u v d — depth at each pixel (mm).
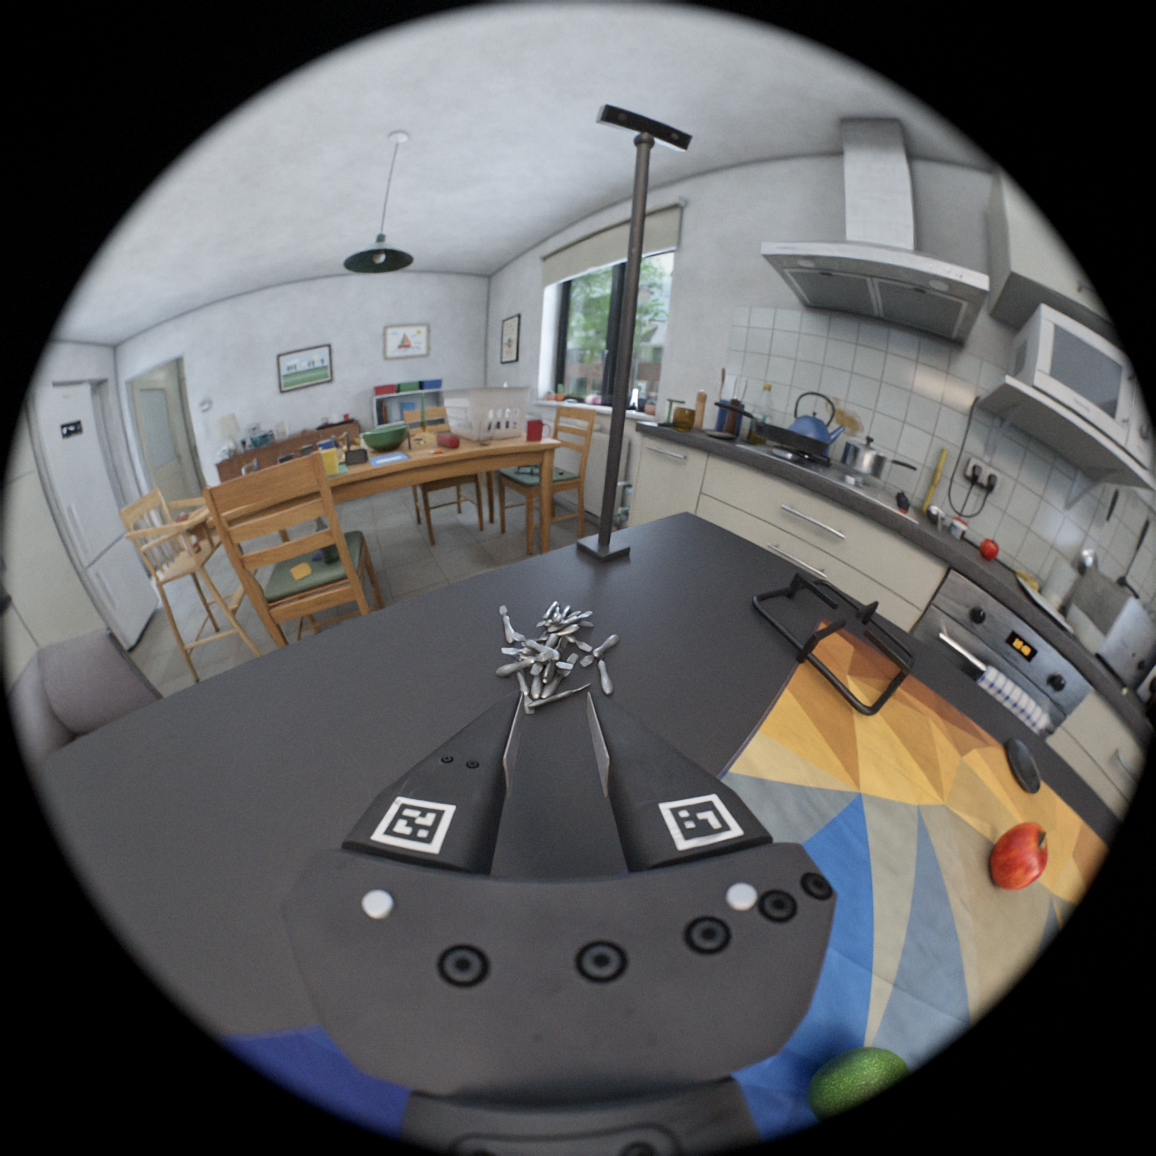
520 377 2687
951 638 439
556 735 227
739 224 772
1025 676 256
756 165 485
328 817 136
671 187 843
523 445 1339
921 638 513
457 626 318
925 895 71
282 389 1879
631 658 302
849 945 69
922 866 92
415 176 642
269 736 168
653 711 251
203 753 124
